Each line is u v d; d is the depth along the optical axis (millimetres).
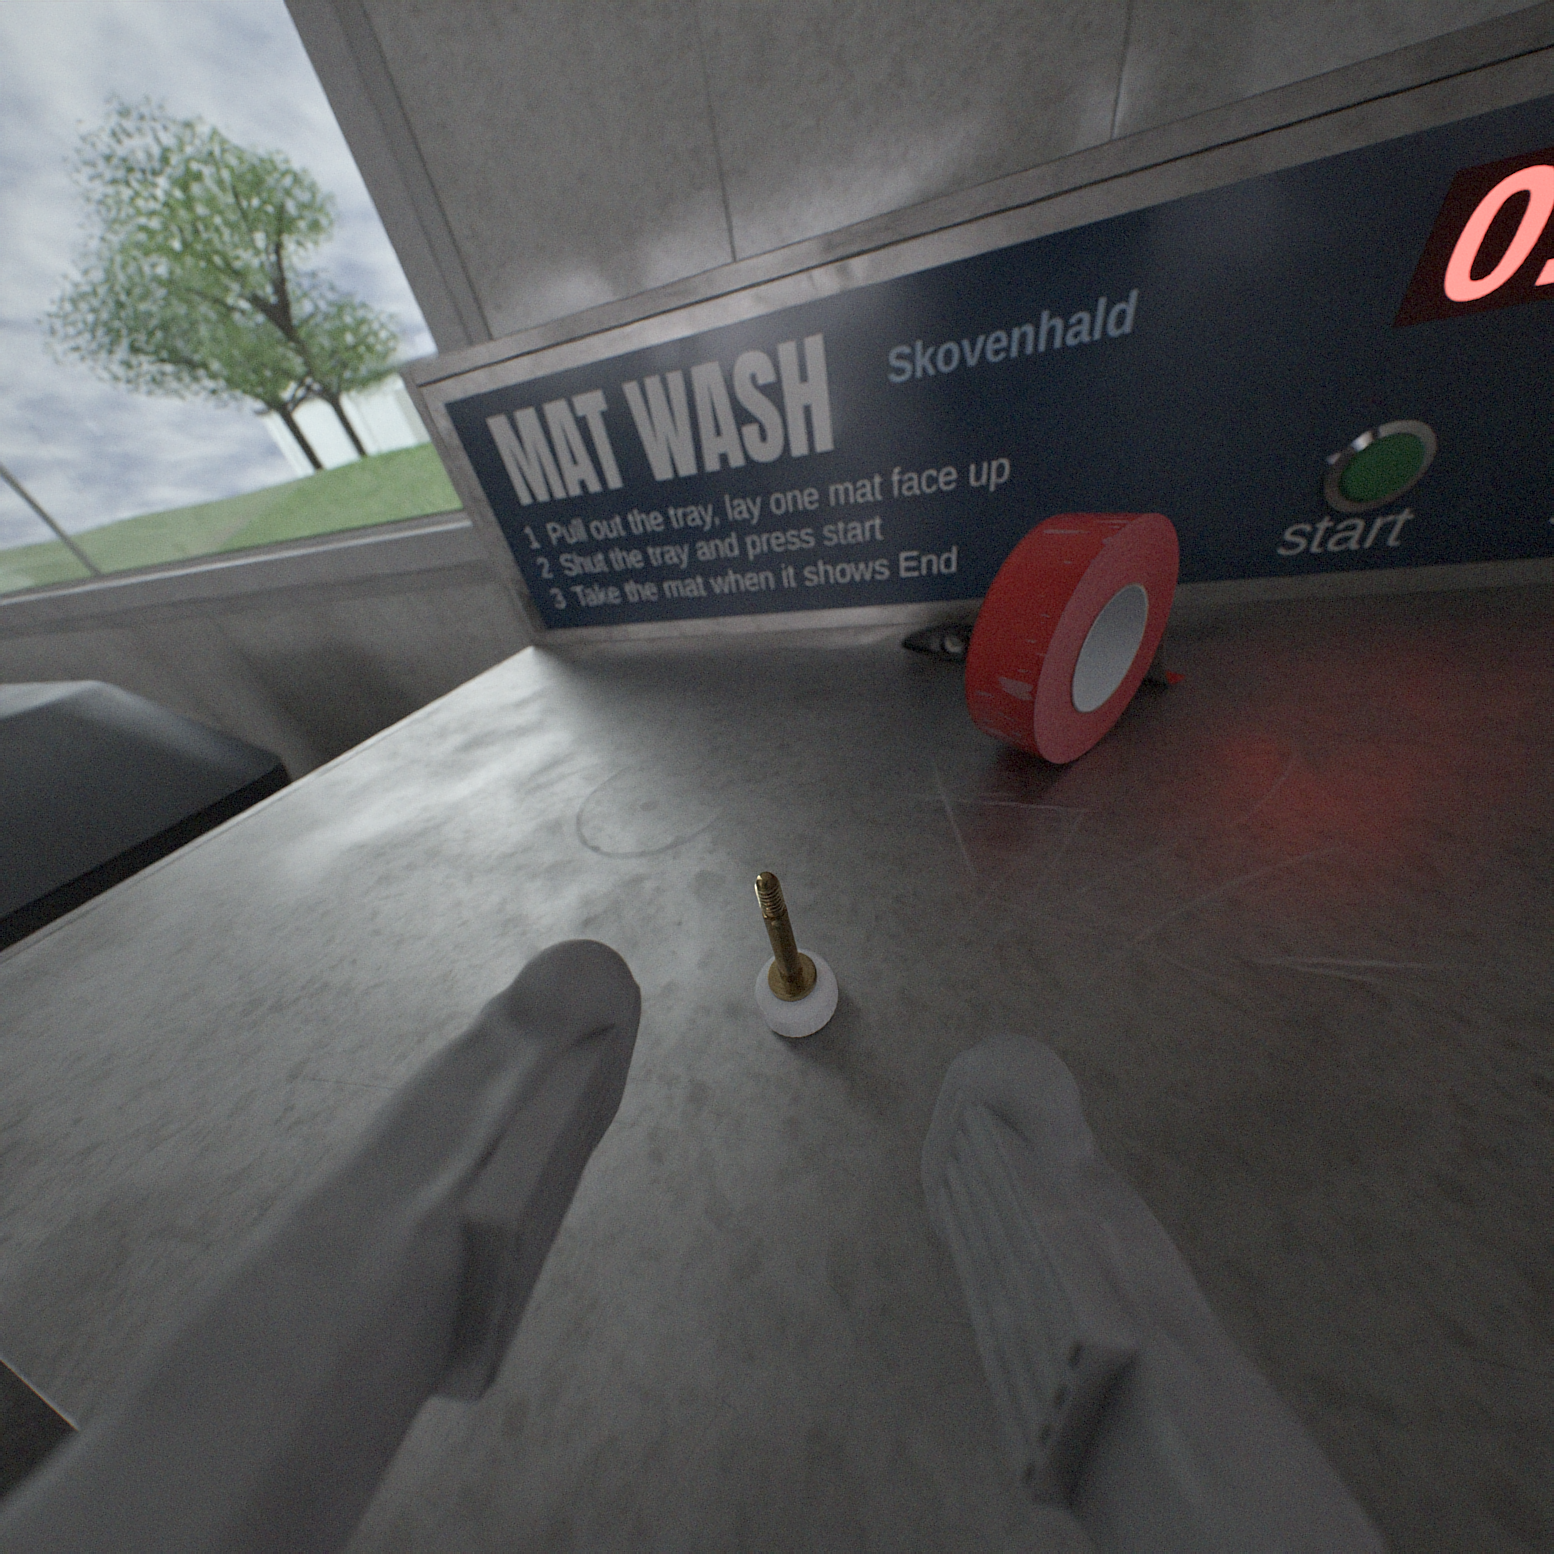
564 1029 66
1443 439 247
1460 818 155
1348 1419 73
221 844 266
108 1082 155
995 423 290
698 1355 89
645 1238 103
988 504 315
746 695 315
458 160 459
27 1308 110
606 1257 102
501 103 428
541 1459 82
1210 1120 104
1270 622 283
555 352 331
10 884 533
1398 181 207
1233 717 216
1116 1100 110
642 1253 101
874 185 399
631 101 407
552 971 70
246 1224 117
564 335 323
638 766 263
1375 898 138
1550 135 193
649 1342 91
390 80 437
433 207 482
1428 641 241
